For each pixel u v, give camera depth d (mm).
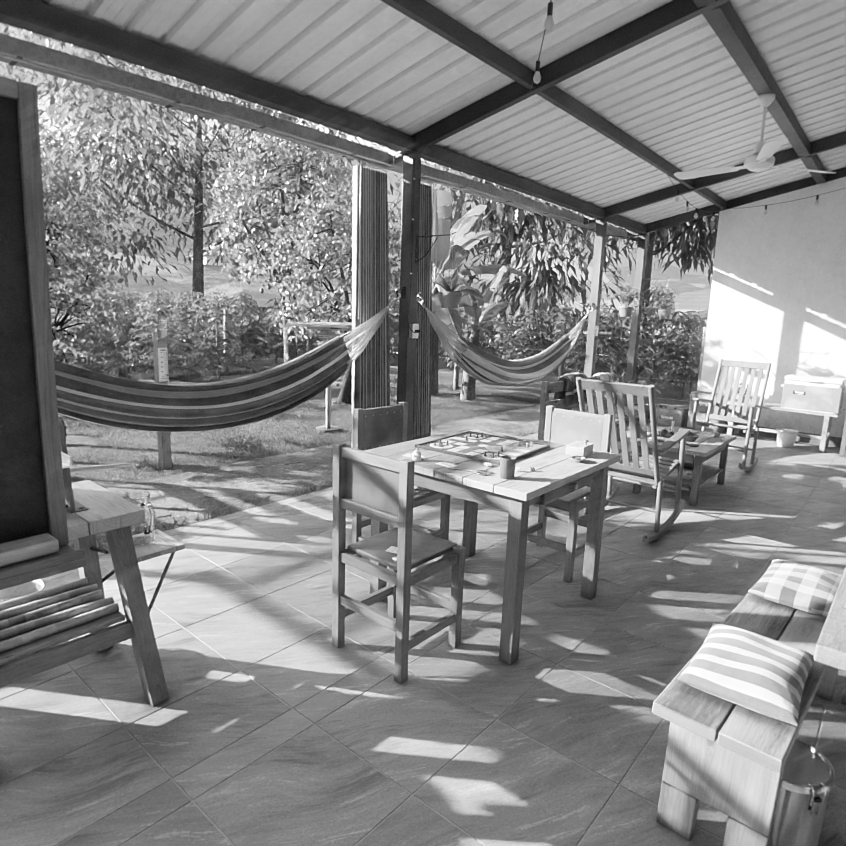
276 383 3824
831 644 1174
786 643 1767
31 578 850
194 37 2966
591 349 7378
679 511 4136
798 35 3682
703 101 4492
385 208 4567
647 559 3493
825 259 6822
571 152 5228
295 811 1641
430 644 2517
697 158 5769
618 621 2760
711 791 1521
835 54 3976
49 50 2822
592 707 2137
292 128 3952
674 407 8085
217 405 3478
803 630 1846
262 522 3869
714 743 1504
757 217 7227
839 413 6646
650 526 4053
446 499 3279
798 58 3977
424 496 3113
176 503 4169
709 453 4463
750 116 4914
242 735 1930
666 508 4455
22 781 1689
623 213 7463
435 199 9130
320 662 2356
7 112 811
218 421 3451
